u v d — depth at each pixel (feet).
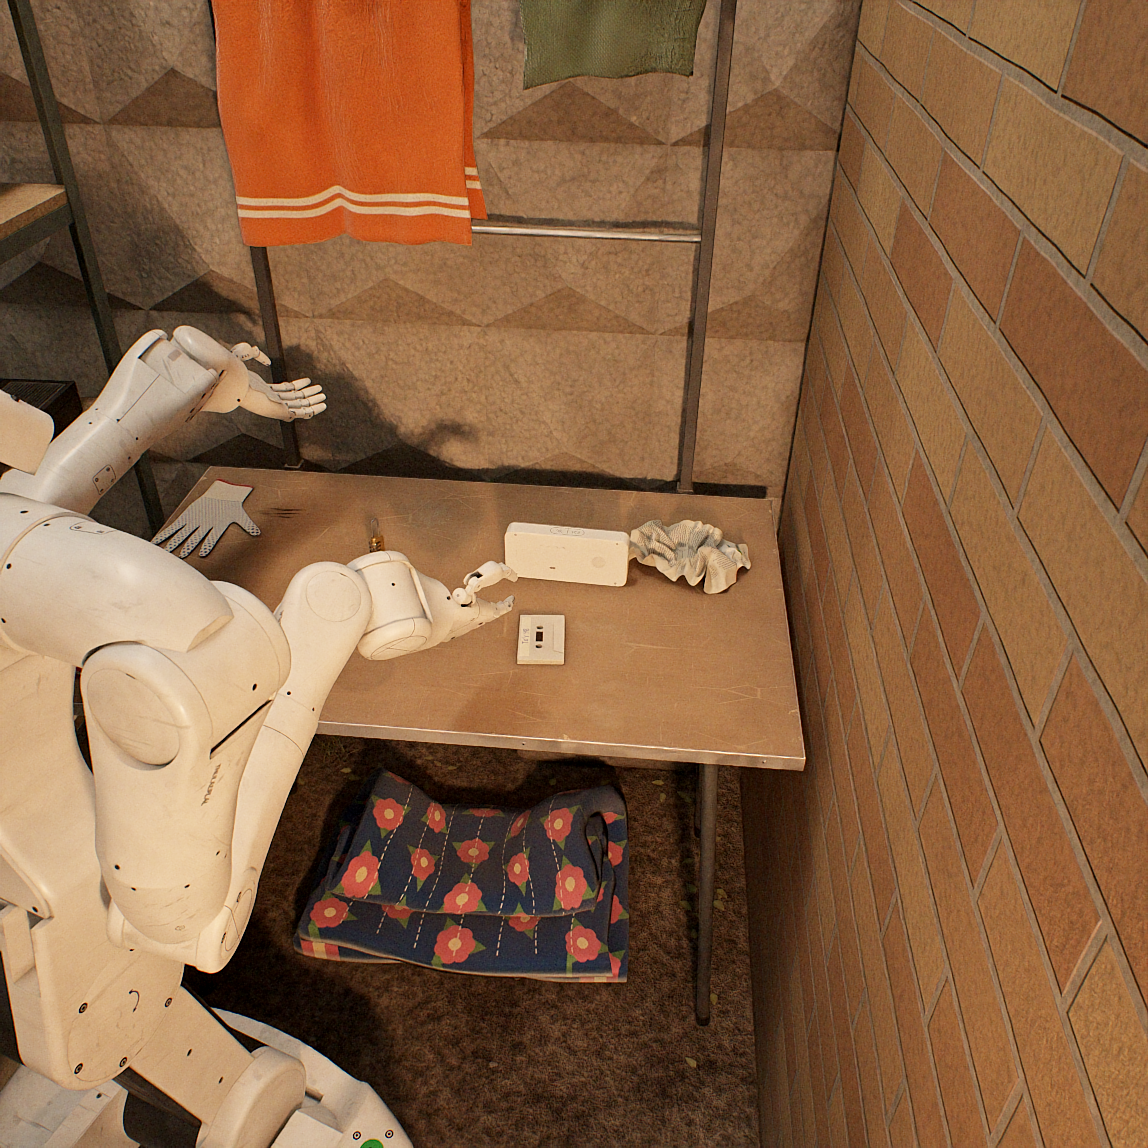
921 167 3.223
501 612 4.024
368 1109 4.137
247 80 4.166
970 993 2.294
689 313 5.453
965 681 2.469
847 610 3.924
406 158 4.334
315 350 5.820
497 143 5.076
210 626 2.133
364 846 5.938
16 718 2.508
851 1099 3.349
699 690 4.396
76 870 2.697
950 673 2.591
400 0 3.973
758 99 4.771
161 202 5.346
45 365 5.973
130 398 3.935
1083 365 1.907
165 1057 3.455
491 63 4.849
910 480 3.109
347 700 4.311
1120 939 1.626
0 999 2.854
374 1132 4.063
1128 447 1.707
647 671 4.494
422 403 5.873
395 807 6.208
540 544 4.929
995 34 2.562
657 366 5.684
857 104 4.407
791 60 4.661
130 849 2.243
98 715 2.147
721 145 4.691
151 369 3.998
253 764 2.871
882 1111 2.963
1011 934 2.077
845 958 3.571
